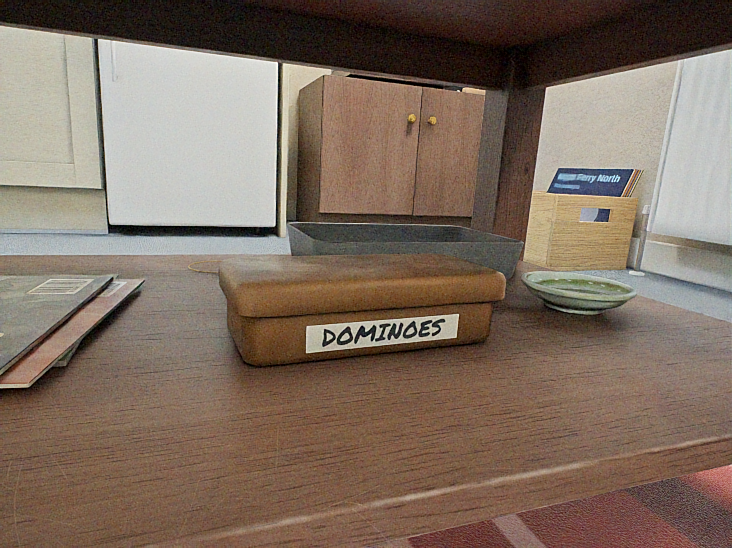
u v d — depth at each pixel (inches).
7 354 9.43
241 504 6.22
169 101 58.62
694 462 8.57
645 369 11.65
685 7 16.84
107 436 7.56
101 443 7.37
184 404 8.70
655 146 56.53
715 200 45.52
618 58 19.49
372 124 74.42
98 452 7.14
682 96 48.26
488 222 26.89
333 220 77.68
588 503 14.73
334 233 23.66
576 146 68.01
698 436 8.62
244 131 62.30
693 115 47.31
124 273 18.31
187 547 5.60
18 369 9.11
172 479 6.63
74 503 6.07
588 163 66.05
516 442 8.07
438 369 10.93
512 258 20.27
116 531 5.65
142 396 8.90
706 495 15.45
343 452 7.50
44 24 18.42
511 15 19.88
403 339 11.58
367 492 6.59
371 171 76.10
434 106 77.17
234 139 62.11
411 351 11.95
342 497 6.46
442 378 10.46
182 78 58.53
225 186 63.06
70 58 55.11
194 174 61.46
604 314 16.42
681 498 15.23
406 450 7.65
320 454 7.41
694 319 16.45
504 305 16.85
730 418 9.37
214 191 62.74
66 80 55.72
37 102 55.27
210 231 70.32
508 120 25.24
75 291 14.06
